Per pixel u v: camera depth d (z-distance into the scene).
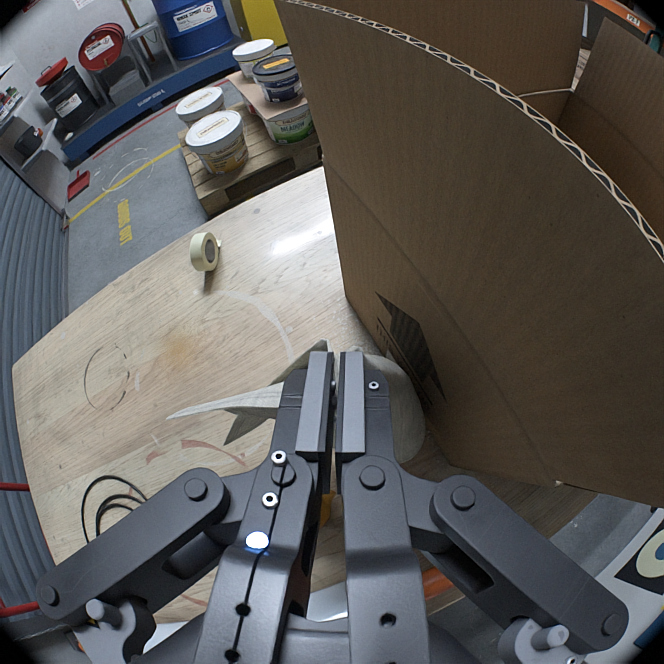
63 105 1.622
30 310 1.220
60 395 0.425
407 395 0.192
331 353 0.097
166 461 0.376
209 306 0.442
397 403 0.172
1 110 0.897
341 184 0.204
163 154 1.921
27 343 1.126
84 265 1.669
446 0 0.122
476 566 0.058
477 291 0.115
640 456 0.054
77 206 1.909
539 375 0.099
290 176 1.664
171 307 0.450
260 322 0.426
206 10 1.601
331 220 0.468
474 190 0.080
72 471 0.379
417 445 0.295
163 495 0.058
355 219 0.218
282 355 0.408
